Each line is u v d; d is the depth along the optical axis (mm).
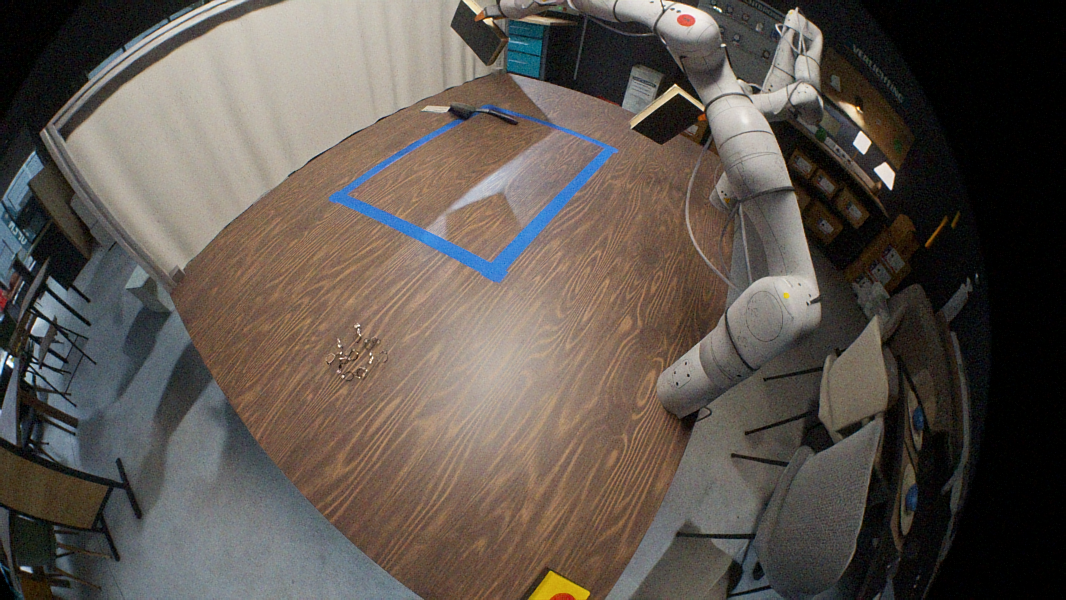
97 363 1323
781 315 238
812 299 224
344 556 972
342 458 481
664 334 578
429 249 675
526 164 832
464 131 935
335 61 697
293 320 601
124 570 731
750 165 239
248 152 689
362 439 496
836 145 1149
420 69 977
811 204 1728
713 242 711
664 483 450
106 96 209
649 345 567
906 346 657
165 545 876
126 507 918
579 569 397
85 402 1173
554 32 2060
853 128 871
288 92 659
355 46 698
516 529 432
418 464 479
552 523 434
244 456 1129
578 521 433
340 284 638
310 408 518
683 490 1052
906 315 614
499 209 734
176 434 1147
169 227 592
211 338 586
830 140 1178
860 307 1515
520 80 1240
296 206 775
